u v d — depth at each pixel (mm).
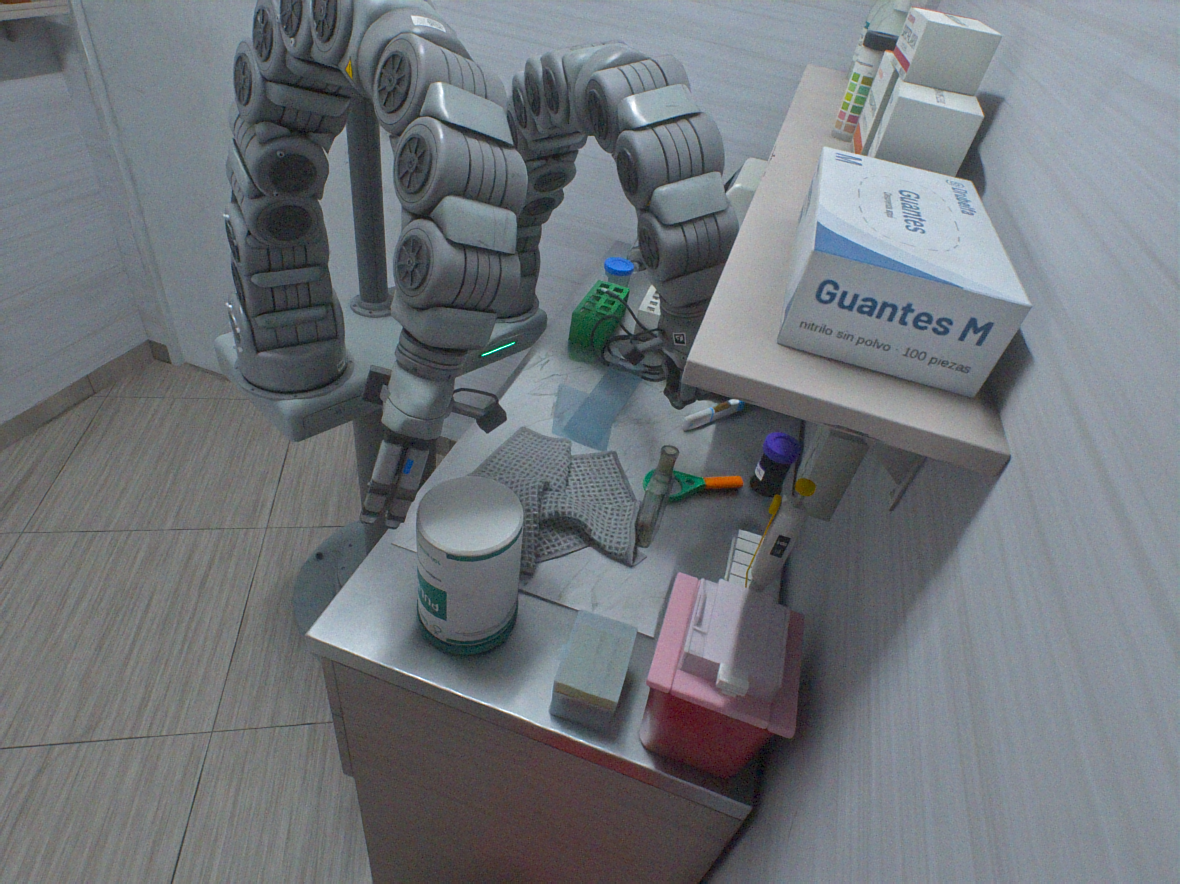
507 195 556
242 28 1633
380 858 1091
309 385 1069
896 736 412
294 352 1037
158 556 1804
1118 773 230
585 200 1607
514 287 574
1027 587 322
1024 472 360
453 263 524
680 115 645
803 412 402
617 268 1347
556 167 1036
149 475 2012
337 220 1875
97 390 2245
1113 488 282
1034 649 300
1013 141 553
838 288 402
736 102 1388
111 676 1544
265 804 1393
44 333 2017
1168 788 208
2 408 1967
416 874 1084
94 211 2048
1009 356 426
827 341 424
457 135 520
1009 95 605
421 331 549
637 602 812
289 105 753
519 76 889
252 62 734
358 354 1176
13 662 1535
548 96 792
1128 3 420
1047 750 270
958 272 399
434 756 798
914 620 441
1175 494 245
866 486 658
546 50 1439
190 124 1836
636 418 1091
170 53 1730
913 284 388
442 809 888
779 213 624
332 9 590
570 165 1050
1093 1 478
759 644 590
